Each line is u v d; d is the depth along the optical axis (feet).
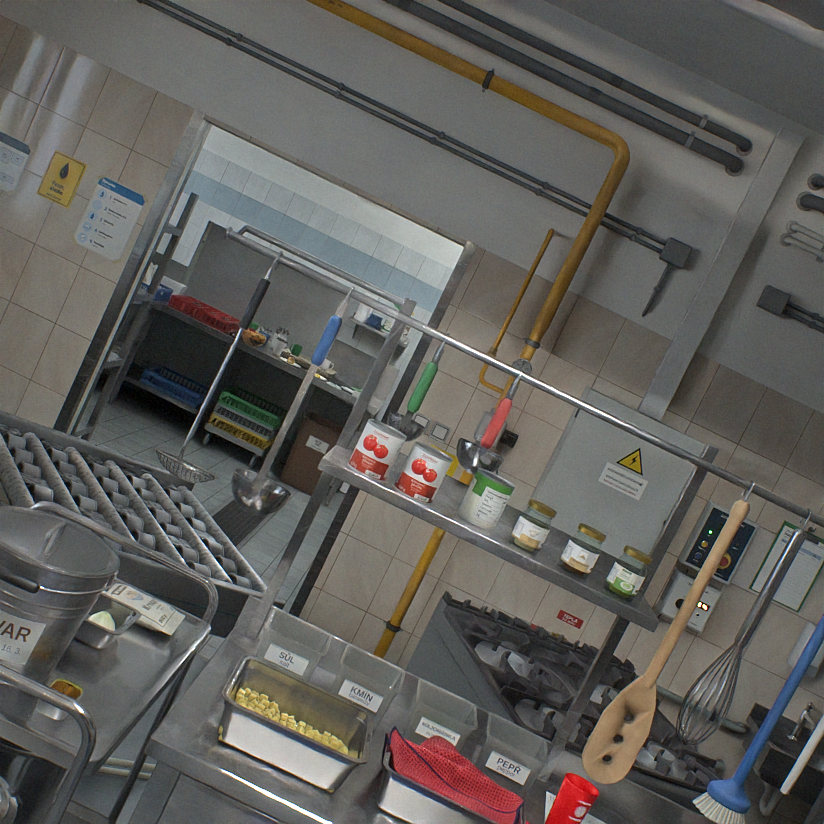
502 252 13.853
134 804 10.756
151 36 13.859
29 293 14.237
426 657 11.489
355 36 13.714
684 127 13.585
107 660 7.389
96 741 6.346
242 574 11.520
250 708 7.104
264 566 19.871
